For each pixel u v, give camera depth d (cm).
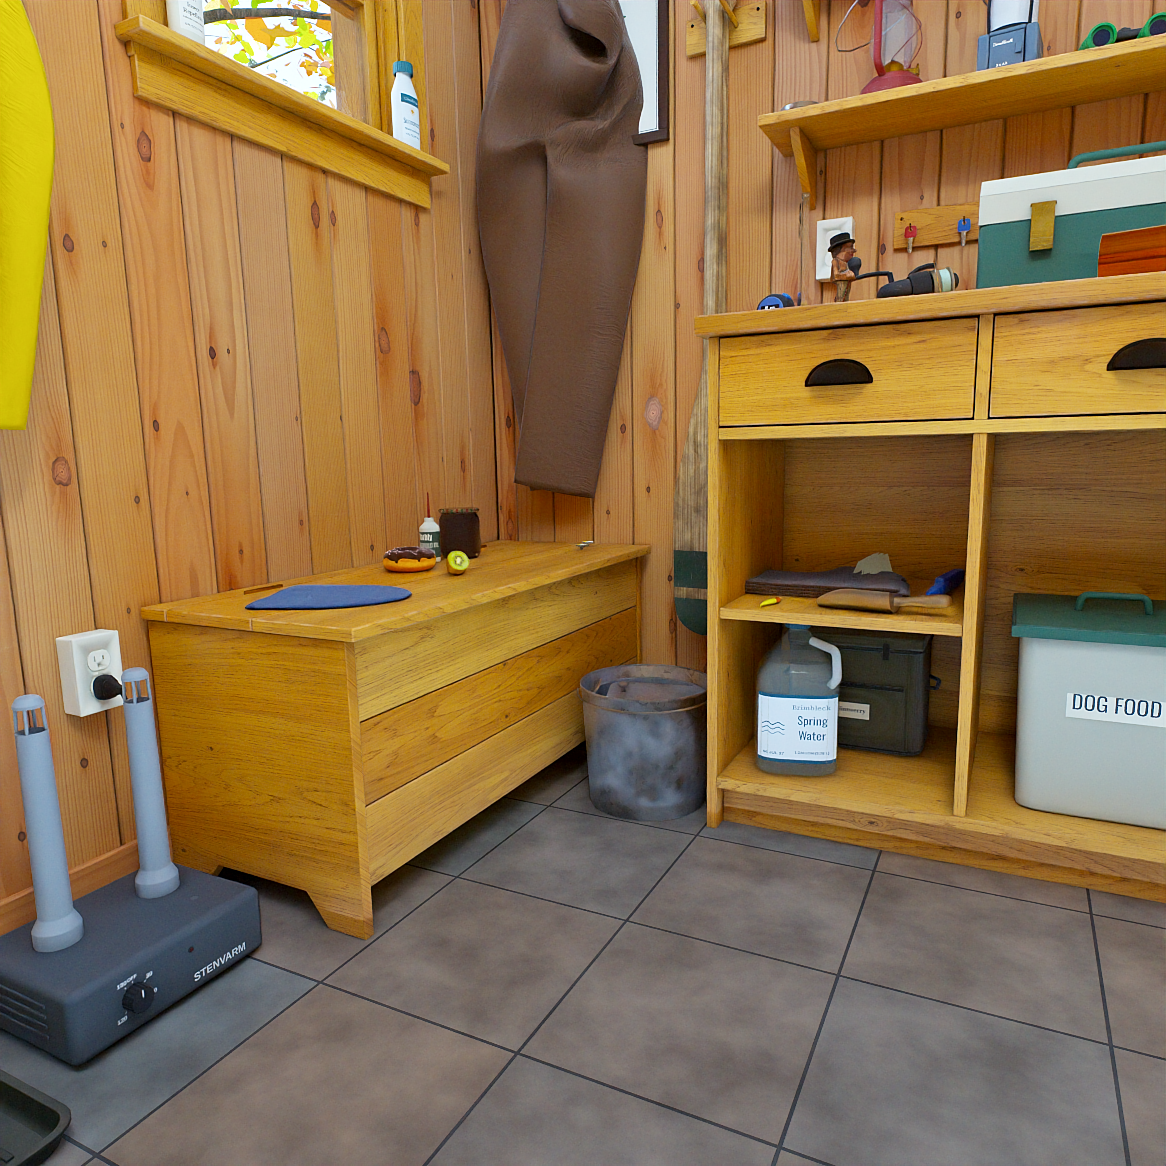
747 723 167.3
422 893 132.4
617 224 184.5
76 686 119.3
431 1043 98.7
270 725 121.9
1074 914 122.8
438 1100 89.9
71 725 122.9
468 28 198.0
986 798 139.8
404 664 124.8
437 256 192.5
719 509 143.9
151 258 130.0
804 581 159.9
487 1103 89.4
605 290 186.6
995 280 133.2
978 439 123.8
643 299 193.5
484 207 194.2
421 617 123.3
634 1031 100.0
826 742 148.4
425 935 120.8
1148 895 126.1
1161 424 113.1
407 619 120.5
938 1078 91.6
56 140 116.5
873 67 164.8
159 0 127.1
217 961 110.2
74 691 119.8
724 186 176.1
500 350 212.8
